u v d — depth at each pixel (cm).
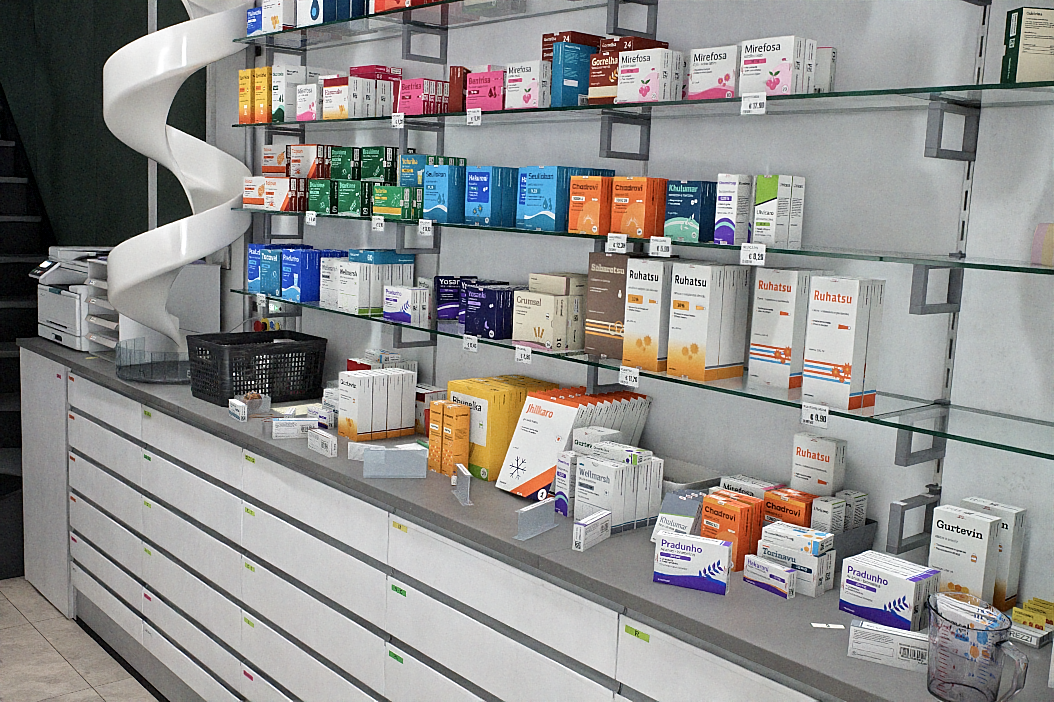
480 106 224.4
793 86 167.2
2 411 449.7
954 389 171.6
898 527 166.8
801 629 150.6
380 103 267.7
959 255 167.8
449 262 270.8
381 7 248.4
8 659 337.7
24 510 400.4
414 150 269.5
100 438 333.8
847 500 178.6
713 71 182.3
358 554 224.7
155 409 302.0
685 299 185.1
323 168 291.7
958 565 157.0
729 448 206.7
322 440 238.4
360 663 223.8
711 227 188.1
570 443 207.0
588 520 182.6
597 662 169.4
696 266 182.7
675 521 183.5
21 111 563.1
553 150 239.4
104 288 346.2
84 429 344.6
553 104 208.7
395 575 214.3
